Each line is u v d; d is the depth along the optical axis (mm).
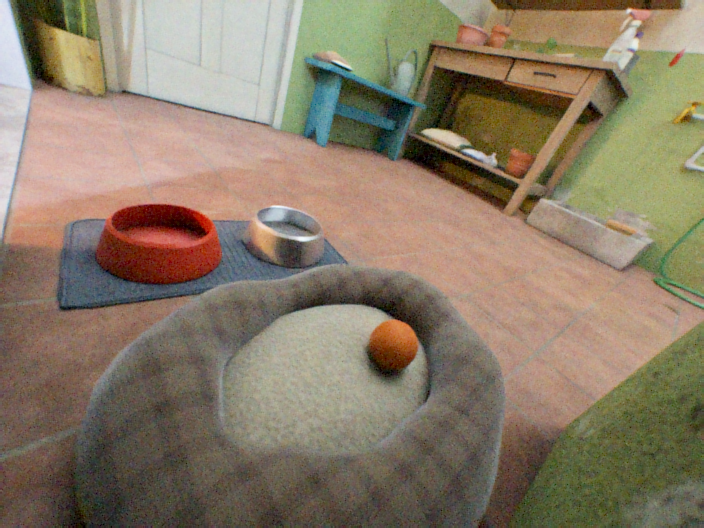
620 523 172
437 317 475
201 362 265
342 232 857
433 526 226
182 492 194
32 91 1018
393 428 338
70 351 343
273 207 694
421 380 411
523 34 2209
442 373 383
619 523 173
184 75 1508
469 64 2012
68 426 287
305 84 1833
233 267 555
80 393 311
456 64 2081
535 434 456
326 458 234
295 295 452
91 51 1143
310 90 1873
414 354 377
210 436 227
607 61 1480
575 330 805
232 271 546
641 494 177
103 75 1317
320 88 1798
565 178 2086
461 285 813
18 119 800
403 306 493
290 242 597
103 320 386
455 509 240
